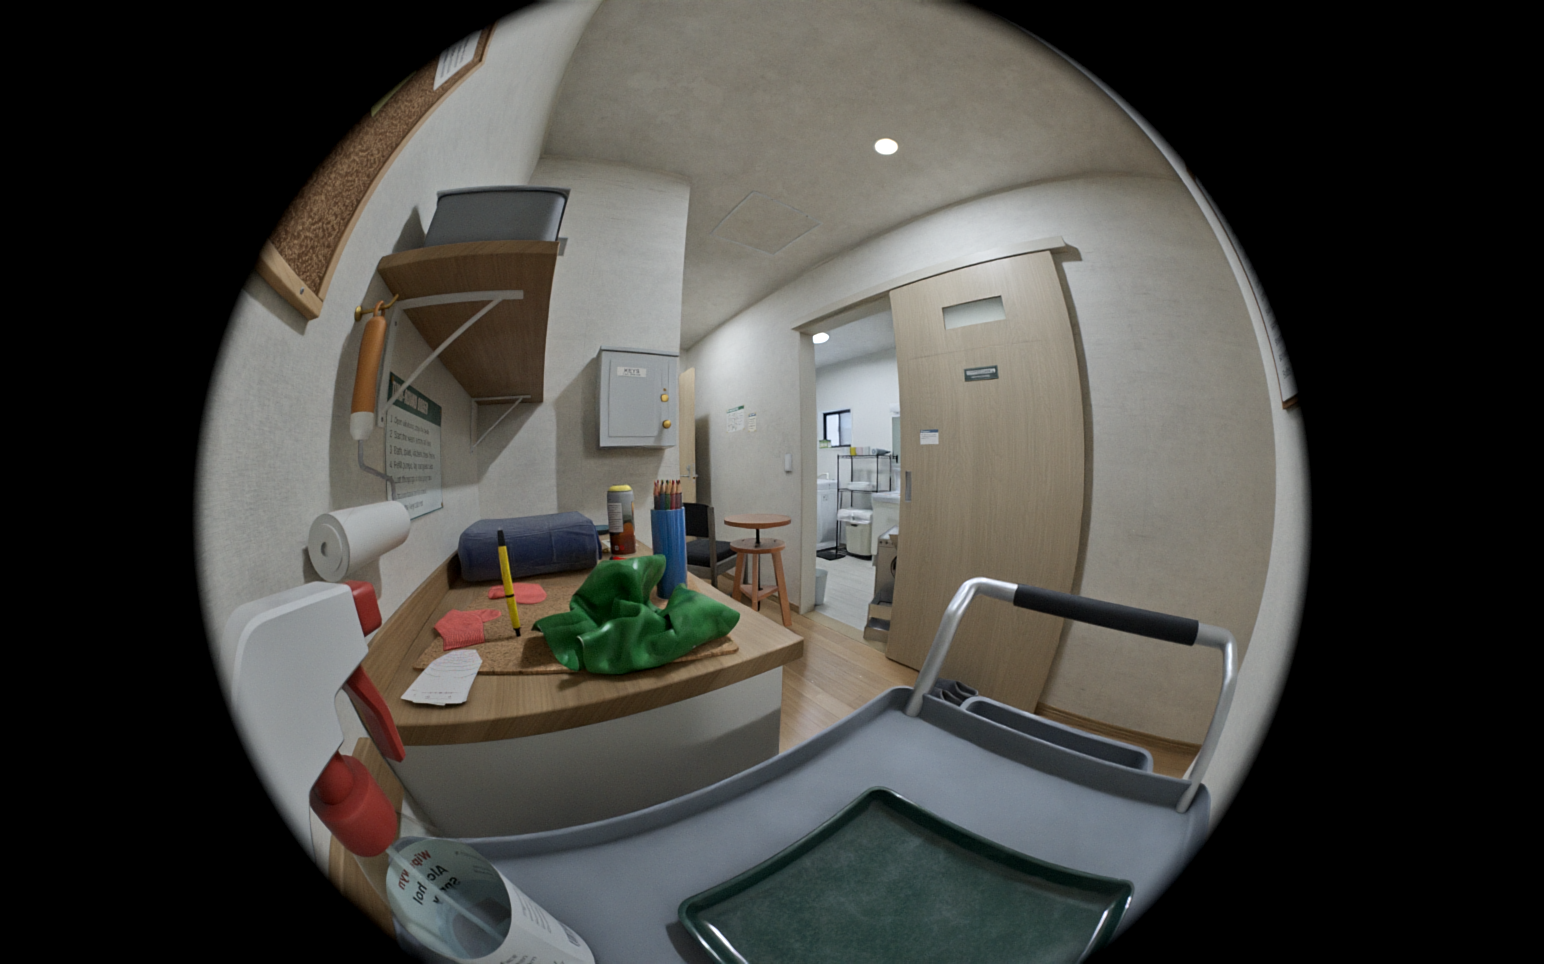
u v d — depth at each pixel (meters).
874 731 0.296
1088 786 0.131
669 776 0.317
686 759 0.327
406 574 0.322
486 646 0.316
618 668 0.304
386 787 0.102
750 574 3.021
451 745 0.184
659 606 0.485
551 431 1.018
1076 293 0.766
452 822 0.165
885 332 3.118
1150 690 0.585
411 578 0.338
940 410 1.422
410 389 0.327
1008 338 1.070
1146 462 0.678
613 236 0.995
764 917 0.108
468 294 0.277
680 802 0.195
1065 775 0.158
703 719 0.335
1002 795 0.172
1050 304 0.861
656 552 0.505
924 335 1.415
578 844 0.148
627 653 0.304
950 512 1.441
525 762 0.227
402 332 0.260
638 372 1.061
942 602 1.496
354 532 0.144
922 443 1.530
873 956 0.066
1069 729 0.249
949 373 1.348
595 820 0.266
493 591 0.489
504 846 0.116
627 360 1.036
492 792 0.202
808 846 0.160
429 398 0.422
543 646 0.340
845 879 0.133
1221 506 0.364
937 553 1.513
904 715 0.314
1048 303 0.867
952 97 0.389
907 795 0.205
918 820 0.167
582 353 1.035
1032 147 0.453
